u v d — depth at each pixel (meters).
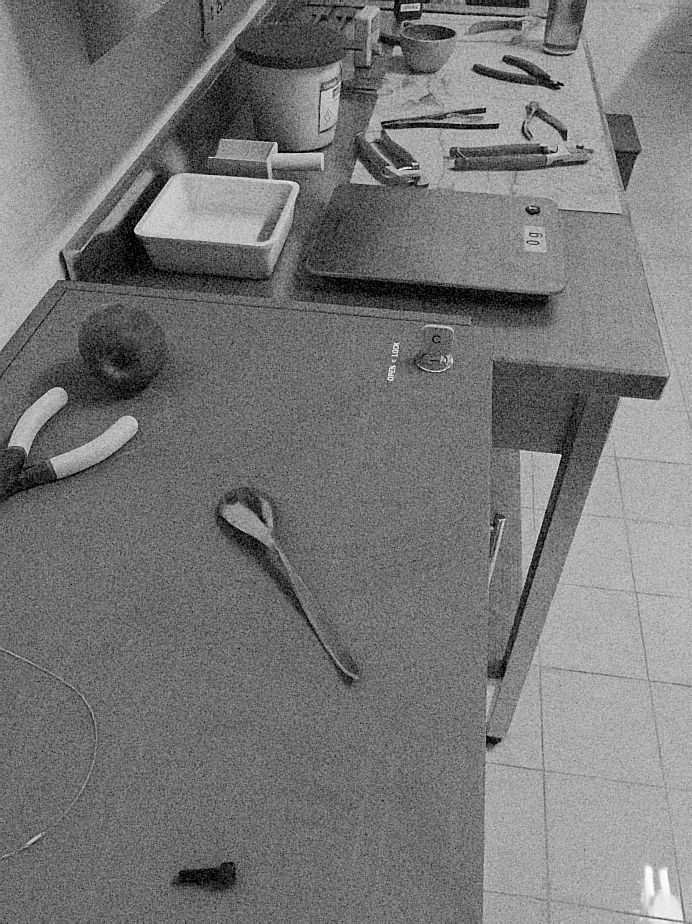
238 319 0.693
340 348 0.663
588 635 1.530
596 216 0.970
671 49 2.176
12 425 0.587
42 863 0.366
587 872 1.217
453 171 1.057
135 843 0.373
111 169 0.839
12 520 0.519
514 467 1.547
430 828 0.379
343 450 0.572
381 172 1.052
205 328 0.682
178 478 0.549
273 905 0.354
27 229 0.684
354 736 0.413
